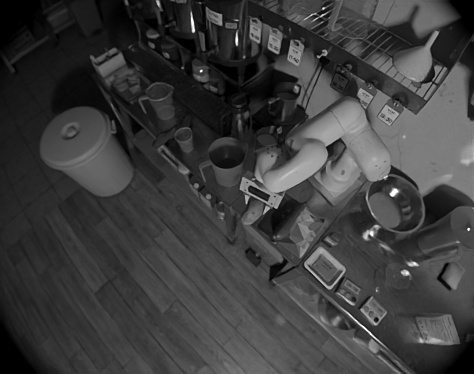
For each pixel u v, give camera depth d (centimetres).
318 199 100.1
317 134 56.1
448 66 59.7
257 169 63.9
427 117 76.9
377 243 91.4
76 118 145.5
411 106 55.5
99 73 128.8
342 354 141.4
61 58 257.3
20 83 240.4
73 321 144.6
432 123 76.8
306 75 103.6
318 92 105.3
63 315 145.8
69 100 227.3
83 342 139.5
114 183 173.6
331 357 140.7
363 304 81.7
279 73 114.3
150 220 176.6
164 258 165.2
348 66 60.8
